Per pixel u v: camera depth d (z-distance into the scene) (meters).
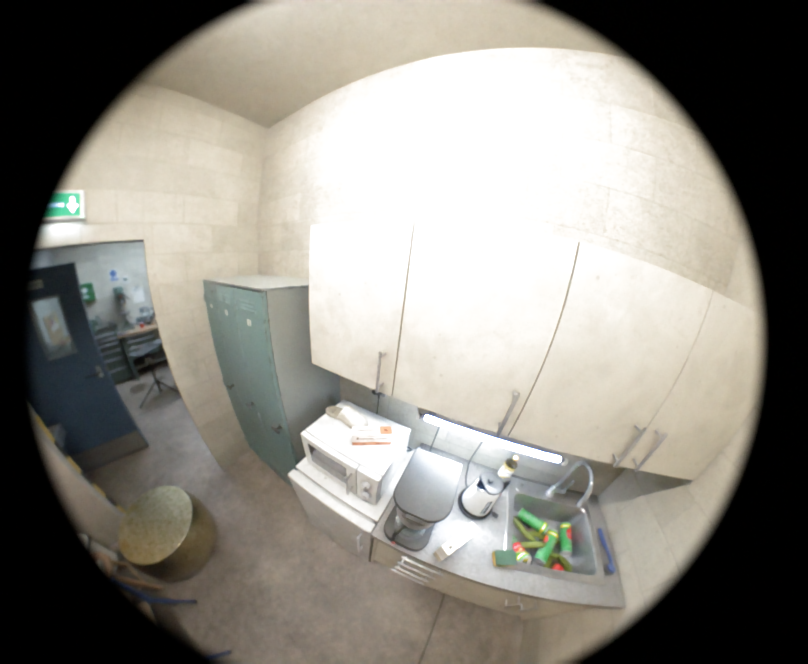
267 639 0.380
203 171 0.765
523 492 0.805
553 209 0.539
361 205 0.874
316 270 0.710
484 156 0.578
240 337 0.871
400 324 0.617
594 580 0.320
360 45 0.399
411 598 0.756
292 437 0.990
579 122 0.360
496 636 0.473
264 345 0.758
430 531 0.621
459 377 0.579
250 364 0.897
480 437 0.646
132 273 1.937
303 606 0.622
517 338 0.472
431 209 0.745
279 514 1.185
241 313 0.795
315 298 0.753
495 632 0.498
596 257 0.326
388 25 0.300
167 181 0.610
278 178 1.060
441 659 0.390
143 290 2.196
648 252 0.403
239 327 0.846
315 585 0.765
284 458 1.128
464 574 0.472
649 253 0.402
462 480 0.901
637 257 0.433
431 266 0.521
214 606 0.432
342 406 1.095
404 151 0.698
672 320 0.255
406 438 0.938
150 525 0.520
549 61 0.282
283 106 0.765
